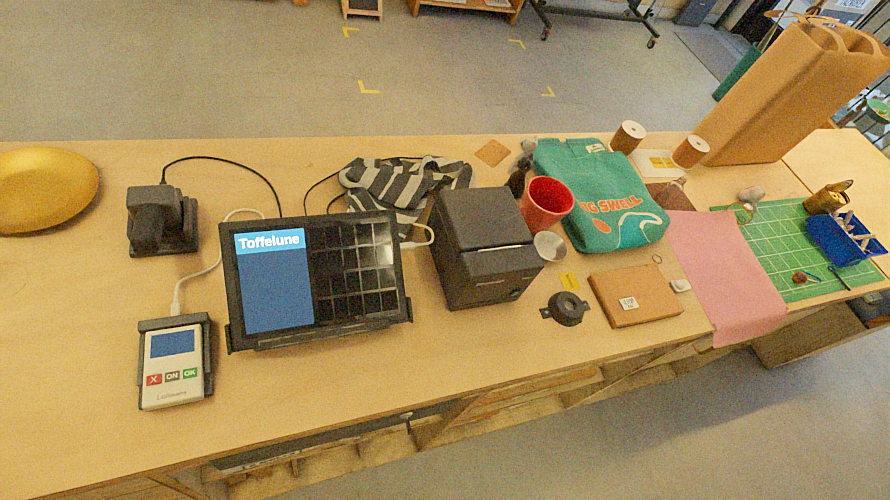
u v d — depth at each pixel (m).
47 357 0.618
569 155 1.163
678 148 1.254
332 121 2.364
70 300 0.666
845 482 1.909
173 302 0.679
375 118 2.462
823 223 1.203
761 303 1.035
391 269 0.730
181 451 0.595
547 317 0.860
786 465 1.884
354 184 0.878
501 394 1.288
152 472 0.590
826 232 1.198
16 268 0.673
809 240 1.220
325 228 0.693
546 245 0.965
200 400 0.635
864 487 1.918
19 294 0.654
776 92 1.094
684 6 4.160
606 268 0.977
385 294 0.725
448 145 1.074
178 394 0.604
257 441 0.624
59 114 1.961
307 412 0.661
